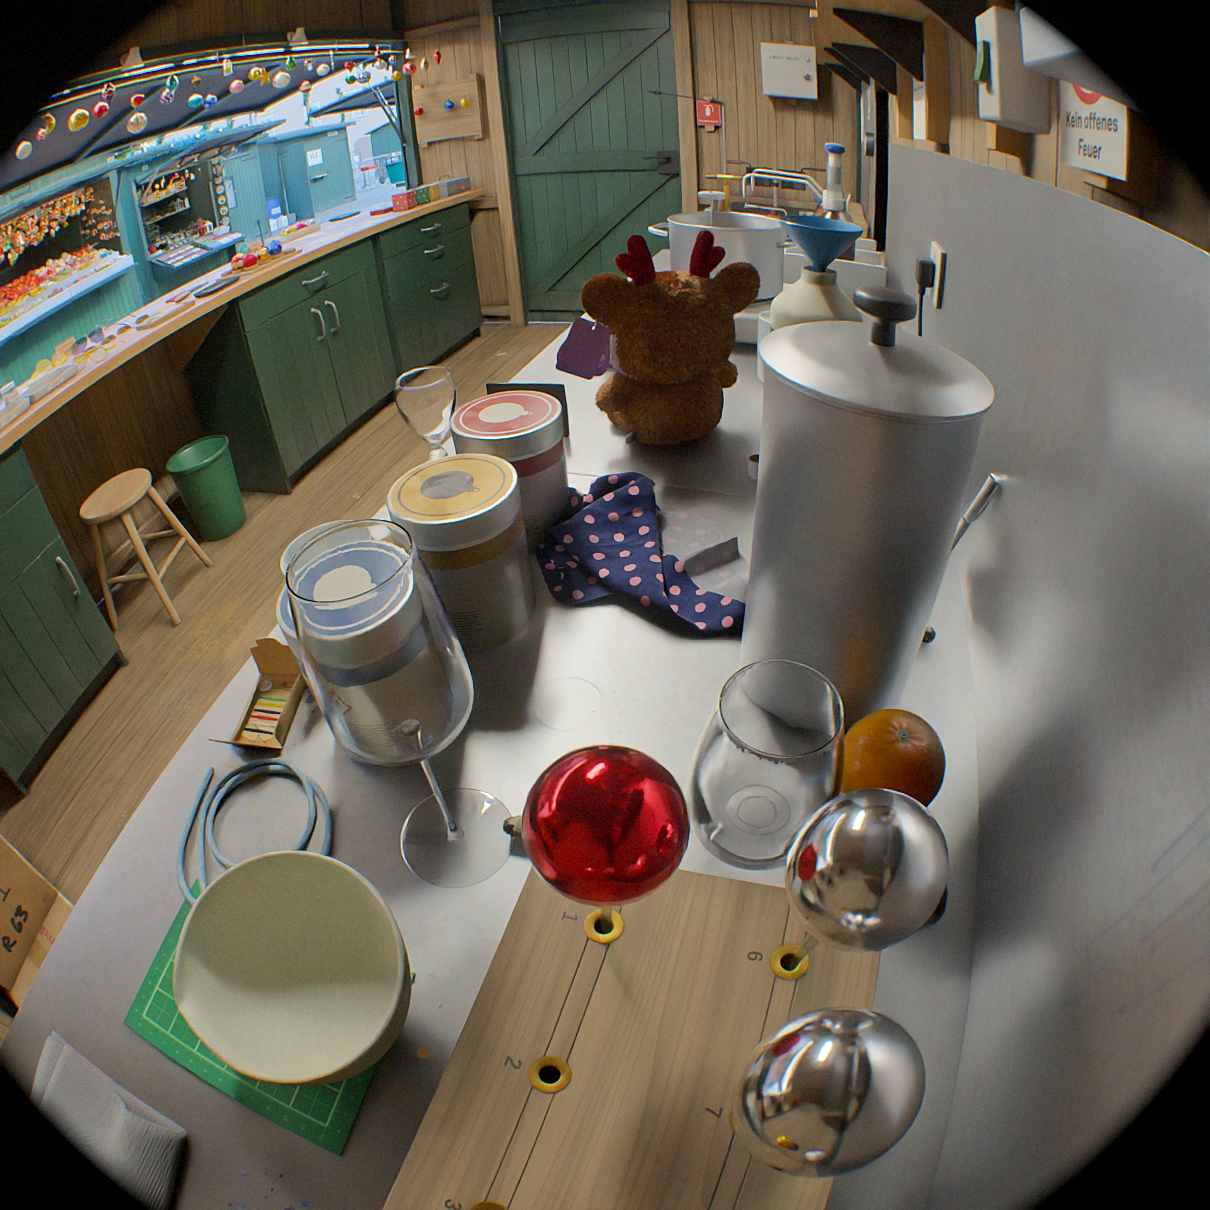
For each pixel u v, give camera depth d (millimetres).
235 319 1987
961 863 369
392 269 2729
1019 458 417
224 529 2276
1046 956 226
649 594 552
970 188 523
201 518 2209
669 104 2684
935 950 328
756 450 766
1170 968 127
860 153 2509
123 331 1737
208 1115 258
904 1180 221
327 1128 264
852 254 1207
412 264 2862
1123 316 228
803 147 2635
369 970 329
